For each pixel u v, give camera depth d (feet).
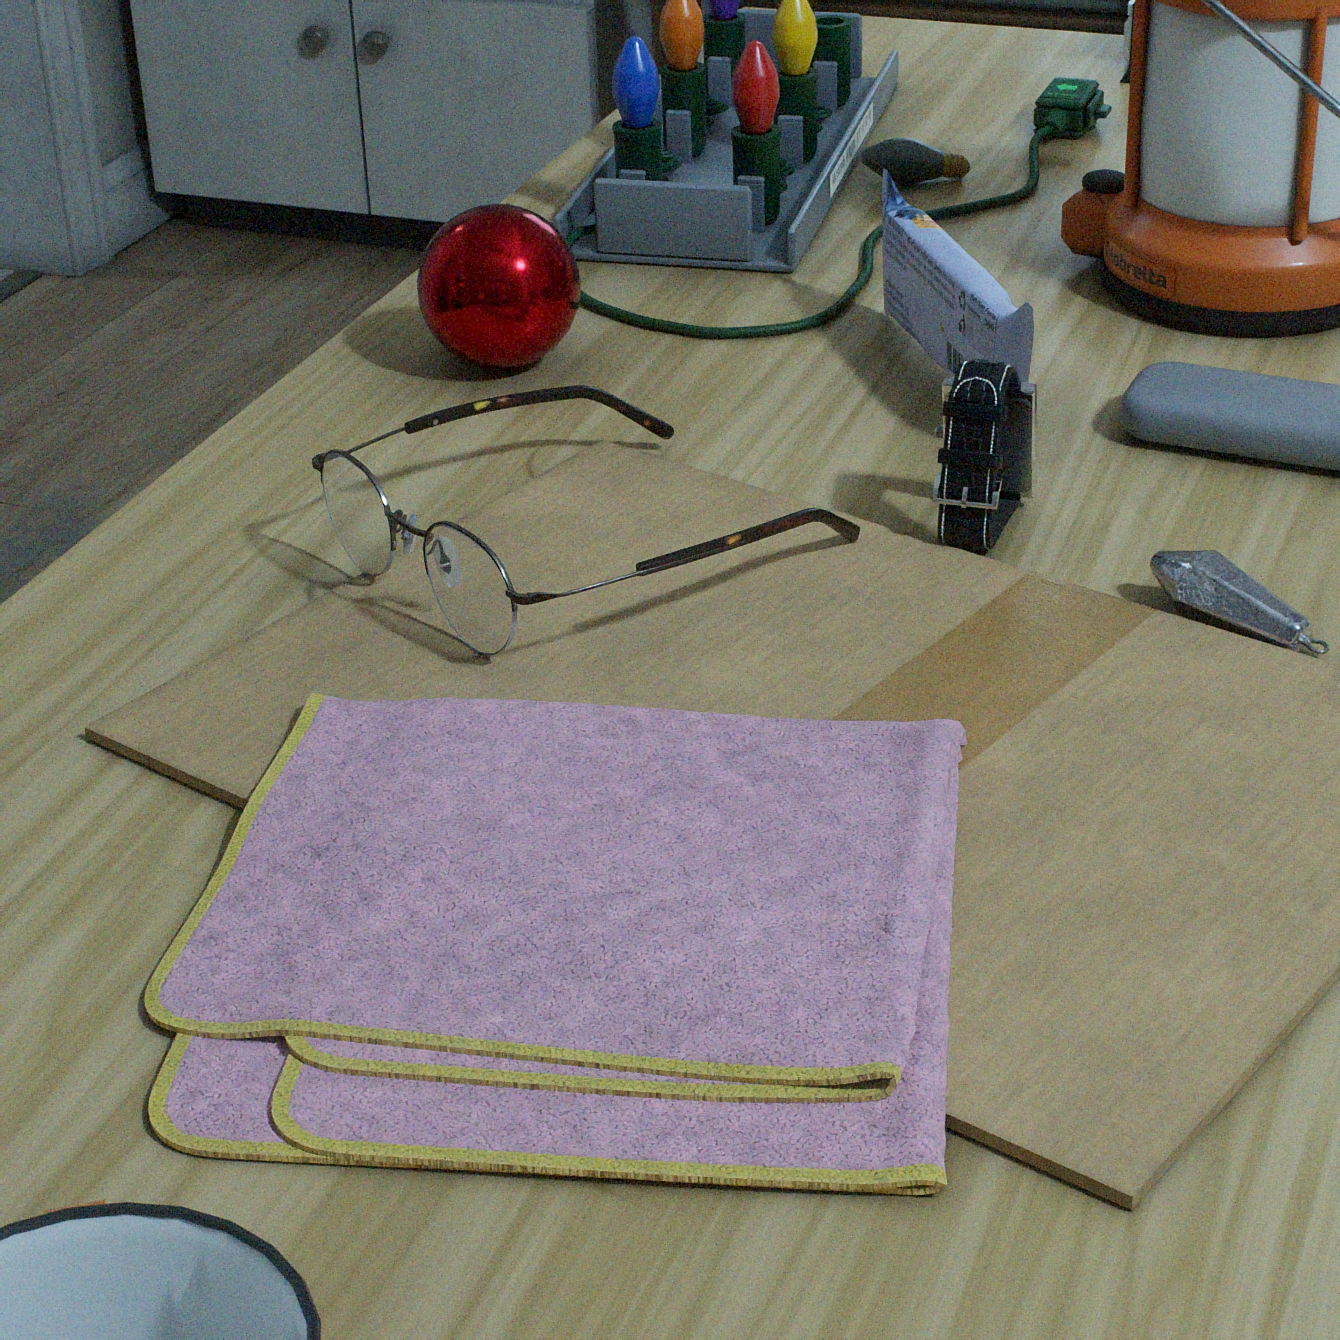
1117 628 2.710
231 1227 1.591
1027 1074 2.078
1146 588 2.818
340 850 2.357
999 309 3.063
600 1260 1.930
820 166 4.007
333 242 10.756
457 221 3.303
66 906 2.352
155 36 10.376
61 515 8.582
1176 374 3.160
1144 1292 1.884
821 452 3.144
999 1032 2.127
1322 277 3.372
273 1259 1.568
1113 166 4.016
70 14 10.119
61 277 10.494
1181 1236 1.934
